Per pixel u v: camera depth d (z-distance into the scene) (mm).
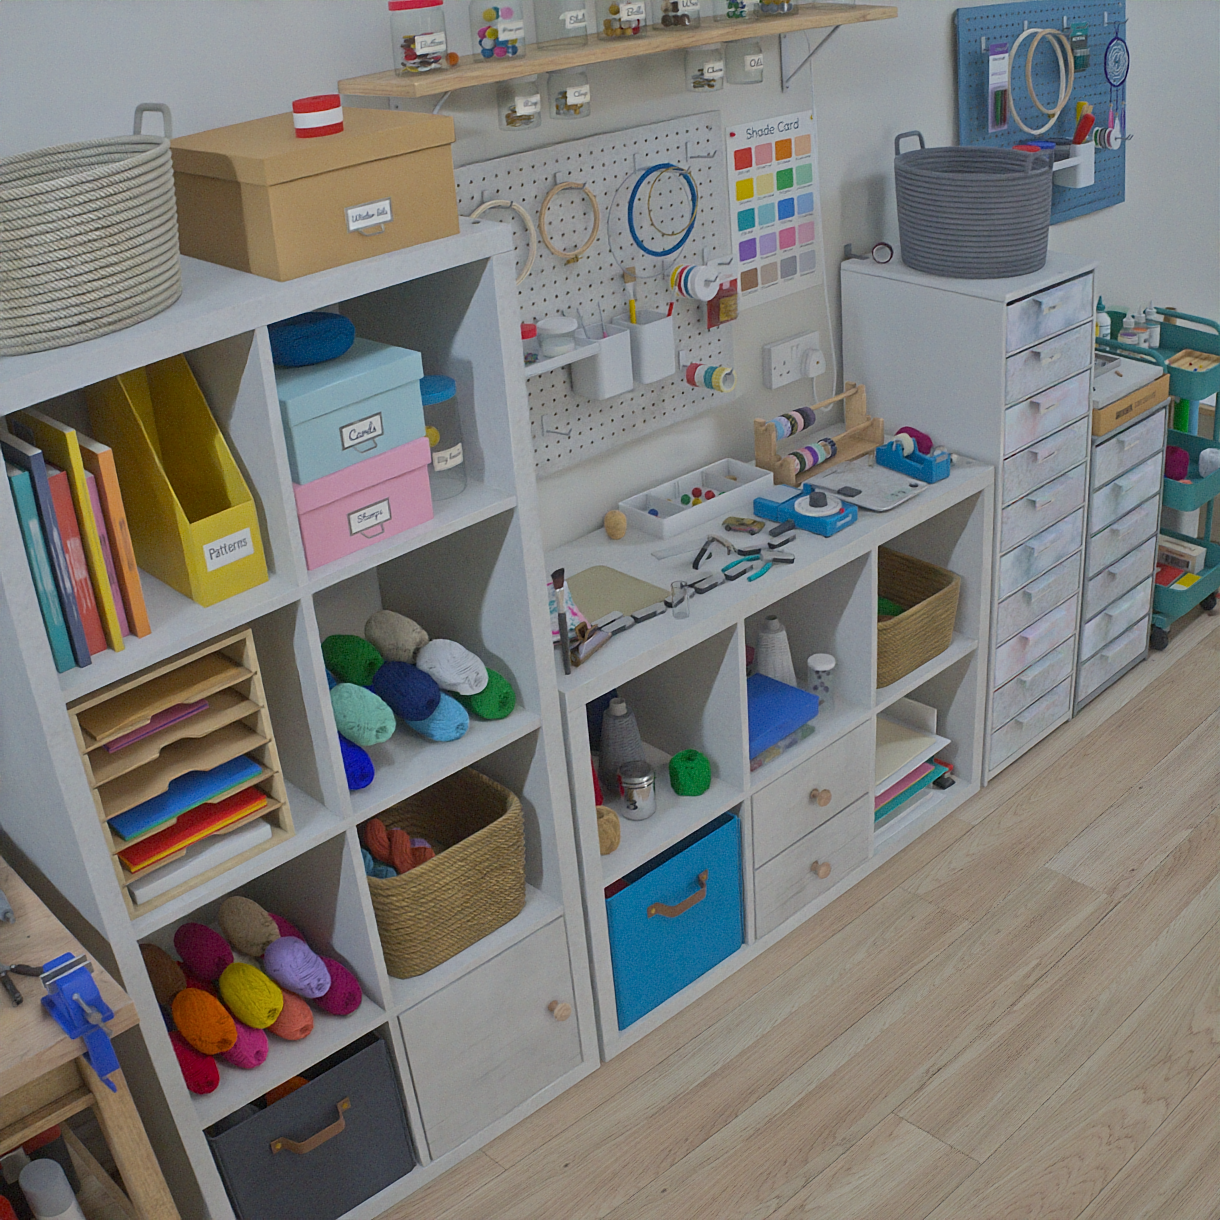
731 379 2704
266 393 1738
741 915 2758
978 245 2805
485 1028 2345
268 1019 2061
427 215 1839
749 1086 2518
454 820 2479
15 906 1804
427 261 1837
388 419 1913
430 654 2175
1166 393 3326
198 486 1930
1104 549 3326
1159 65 3726
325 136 1760
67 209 1520
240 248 1792
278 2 1999
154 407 1948
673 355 2626
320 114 1748
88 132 1868
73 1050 1597
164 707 1801
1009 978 2702
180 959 2309
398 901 2166
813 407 2914
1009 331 2788
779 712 2714
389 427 1918
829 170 2925
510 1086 2432
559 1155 2403
